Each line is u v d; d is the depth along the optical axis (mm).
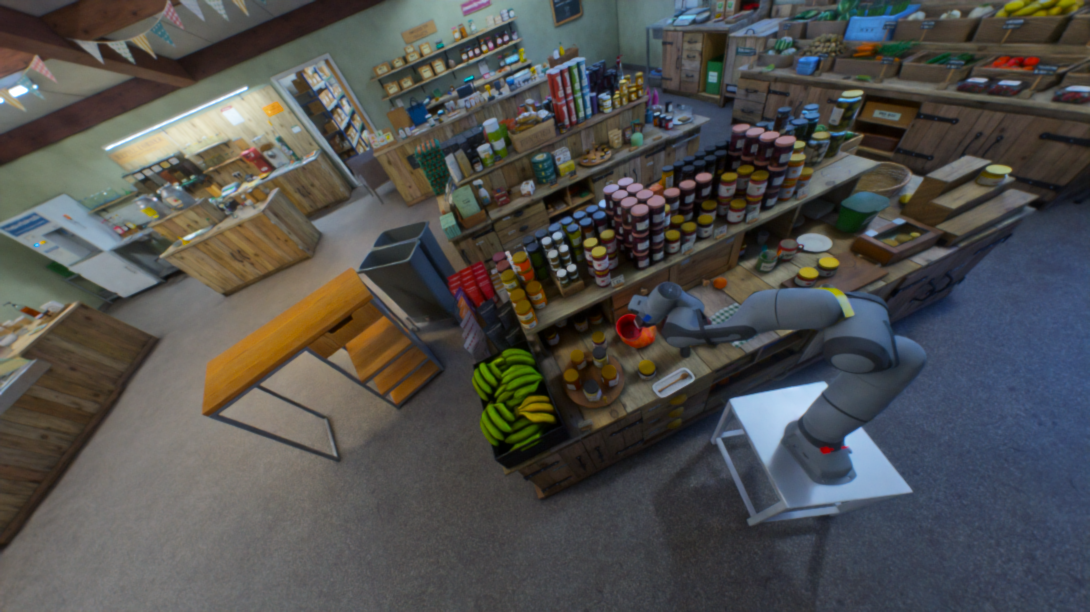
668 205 1414
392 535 1871
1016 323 1677
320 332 1819
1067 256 1823
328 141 7229
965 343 1683
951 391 1566
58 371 3460
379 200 5783
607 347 1590
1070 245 1857
